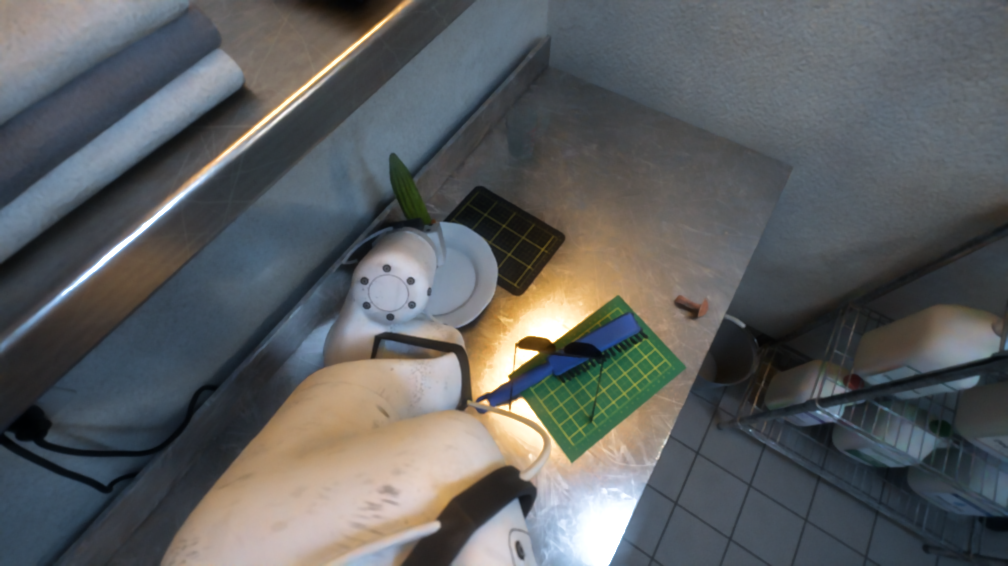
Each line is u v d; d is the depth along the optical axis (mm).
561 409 699
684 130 964
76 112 171
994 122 706
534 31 1007
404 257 371
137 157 198
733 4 784
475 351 748
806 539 1386
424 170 826
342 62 238
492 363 738
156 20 180
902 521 1277
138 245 192
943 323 871
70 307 181
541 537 623
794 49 786
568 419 692
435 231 505
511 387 665
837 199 971
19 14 158
